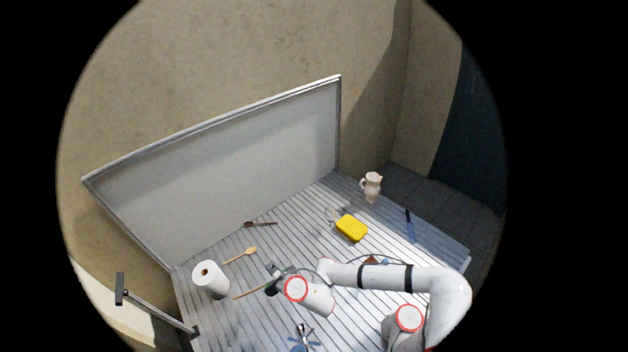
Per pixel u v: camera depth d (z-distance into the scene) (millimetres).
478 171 1999
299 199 1614
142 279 1201
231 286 1153
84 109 675
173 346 1374
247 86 1064
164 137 932
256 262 1243
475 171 2031
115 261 1035
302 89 1186
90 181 755
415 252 1122
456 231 1933
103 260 985
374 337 836
